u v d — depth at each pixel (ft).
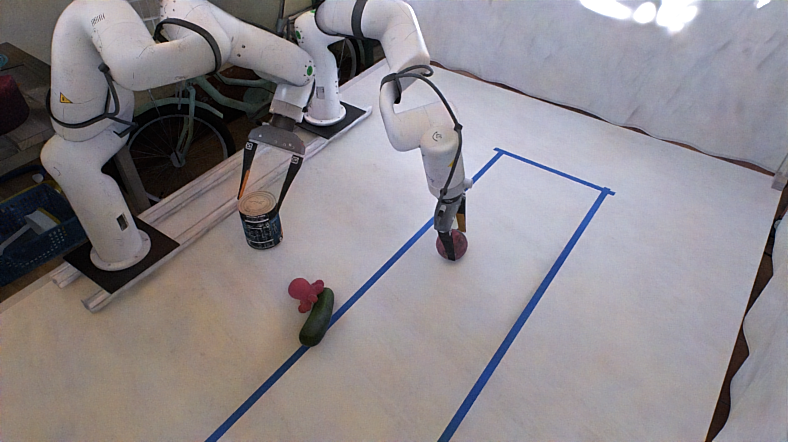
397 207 4.698
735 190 4.888
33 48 6.955
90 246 4.173
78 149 3.420
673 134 5.393
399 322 3.822
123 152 6.081
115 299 3.956
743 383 3.283
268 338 3.720
